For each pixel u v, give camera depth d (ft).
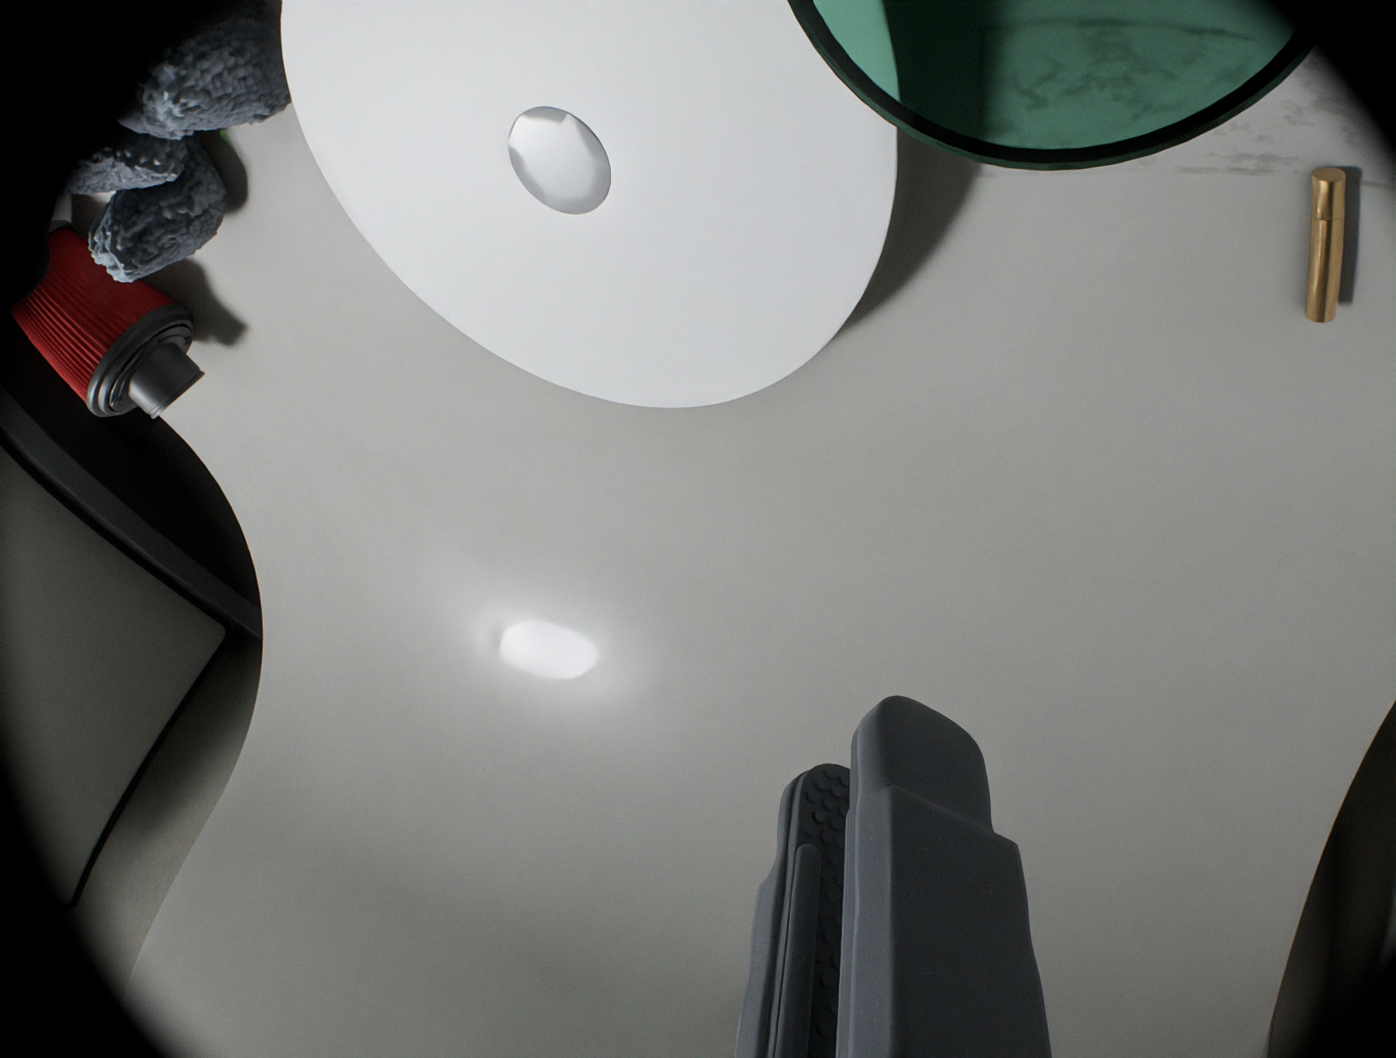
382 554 1.853
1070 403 0.867
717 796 1.639
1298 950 1.519
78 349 1.087
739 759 1.616
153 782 2.549
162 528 2.382
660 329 0.851
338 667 2.070
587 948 1.622
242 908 1.835
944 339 0.849
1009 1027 0.289
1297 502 0.867
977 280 0.768
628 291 0.816
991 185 0.673
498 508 1.558
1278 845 1.222
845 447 1.067
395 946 1.704
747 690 1.571
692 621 1.552
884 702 0.442
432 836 1.853
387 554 1.844
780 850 0.454
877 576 1.296
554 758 1.794
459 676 1.893
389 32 0.609
